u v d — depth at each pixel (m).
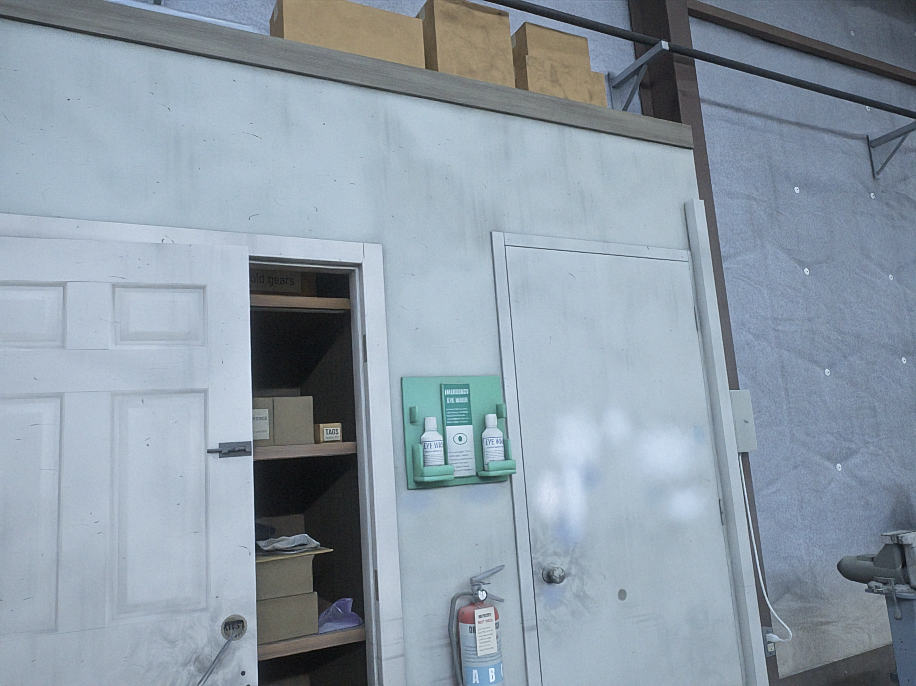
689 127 3.075
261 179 2.149
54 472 1.727
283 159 2.193
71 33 1.969
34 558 1.672
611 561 2.479
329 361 2.694
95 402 1.775
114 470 1.773
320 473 2.787
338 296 2.600
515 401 2.414
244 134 2.149
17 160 1.849
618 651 2.425
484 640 2.050
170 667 1.727
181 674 1.733
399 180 2.373
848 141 4.173
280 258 2.130
